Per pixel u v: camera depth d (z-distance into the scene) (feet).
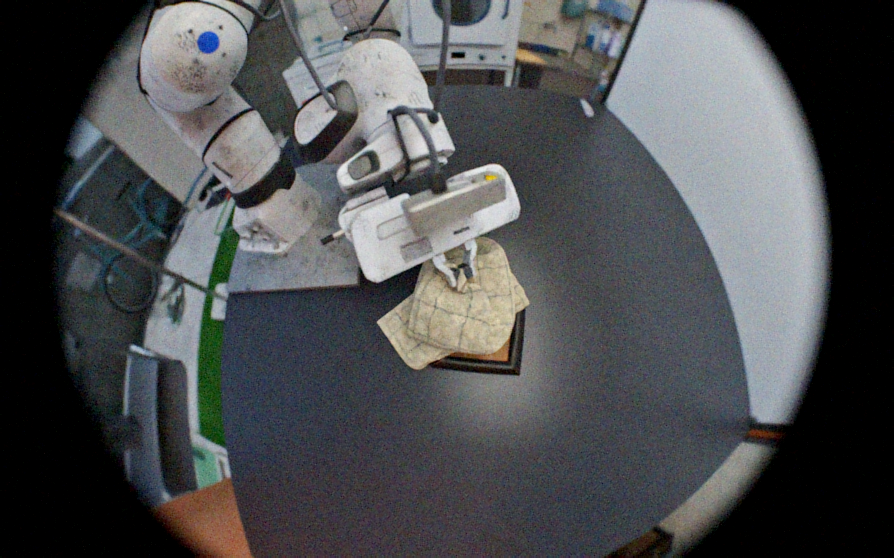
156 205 3.935
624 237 1.170
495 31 2.274
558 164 1.463
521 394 0.828
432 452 0.719
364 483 0.623
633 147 1.691
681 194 1.388
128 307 2.484
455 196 0.547
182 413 2.074
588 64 3.882
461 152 1.509
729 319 0.783
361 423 0.779
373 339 0.964
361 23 0.558
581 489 0.534
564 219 1.233
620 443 0.622
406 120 0.591
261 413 0.743
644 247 1.132
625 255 1.111
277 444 0.671
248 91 3.426
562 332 0.944
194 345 2.962
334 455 0.686
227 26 0.198
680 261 1.066
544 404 0.795
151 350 2.628
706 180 1.026
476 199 0.581
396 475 0.656
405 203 0.548
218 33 0.189
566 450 0.666
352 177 0.602
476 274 0.873
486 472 0.657
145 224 3.454
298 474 0.602
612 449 0.616
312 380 0.861
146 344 2.671
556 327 0.957
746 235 0.678
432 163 0.504
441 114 1.784
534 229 1.204
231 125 0.543
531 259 1.122
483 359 0.896
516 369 0.844
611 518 0.383
